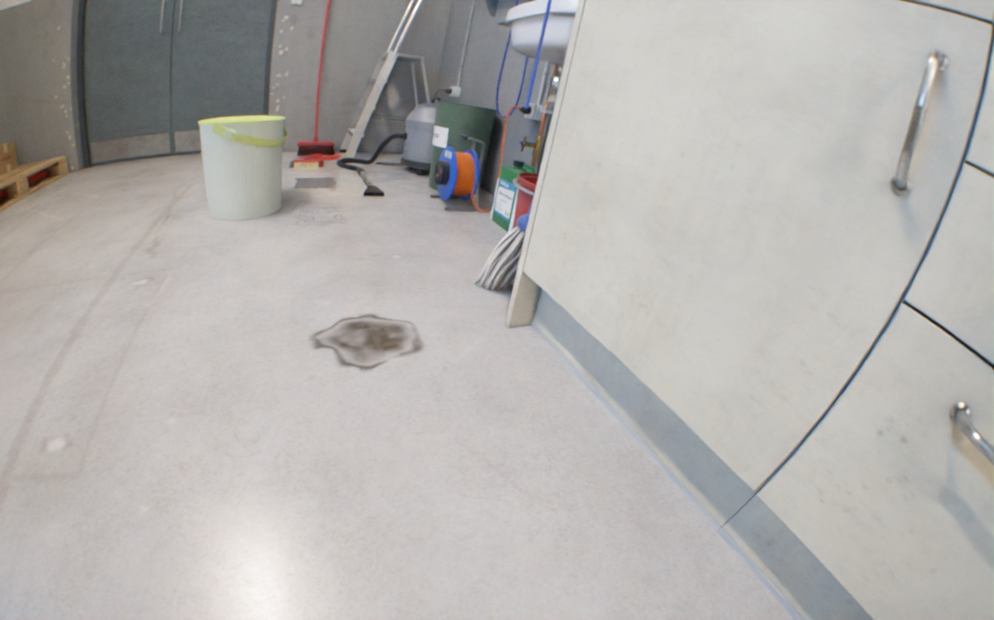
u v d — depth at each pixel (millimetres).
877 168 229
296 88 2177
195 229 1026
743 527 442
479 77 2024
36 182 1233
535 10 869
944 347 193
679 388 474
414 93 2613
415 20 2267
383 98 2527
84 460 323
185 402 481
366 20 2115
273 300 779
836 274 283
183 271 797
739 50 320
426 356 729
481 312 915
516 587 382
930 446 200
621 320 560
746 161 351
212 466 410
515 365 761
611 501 514
